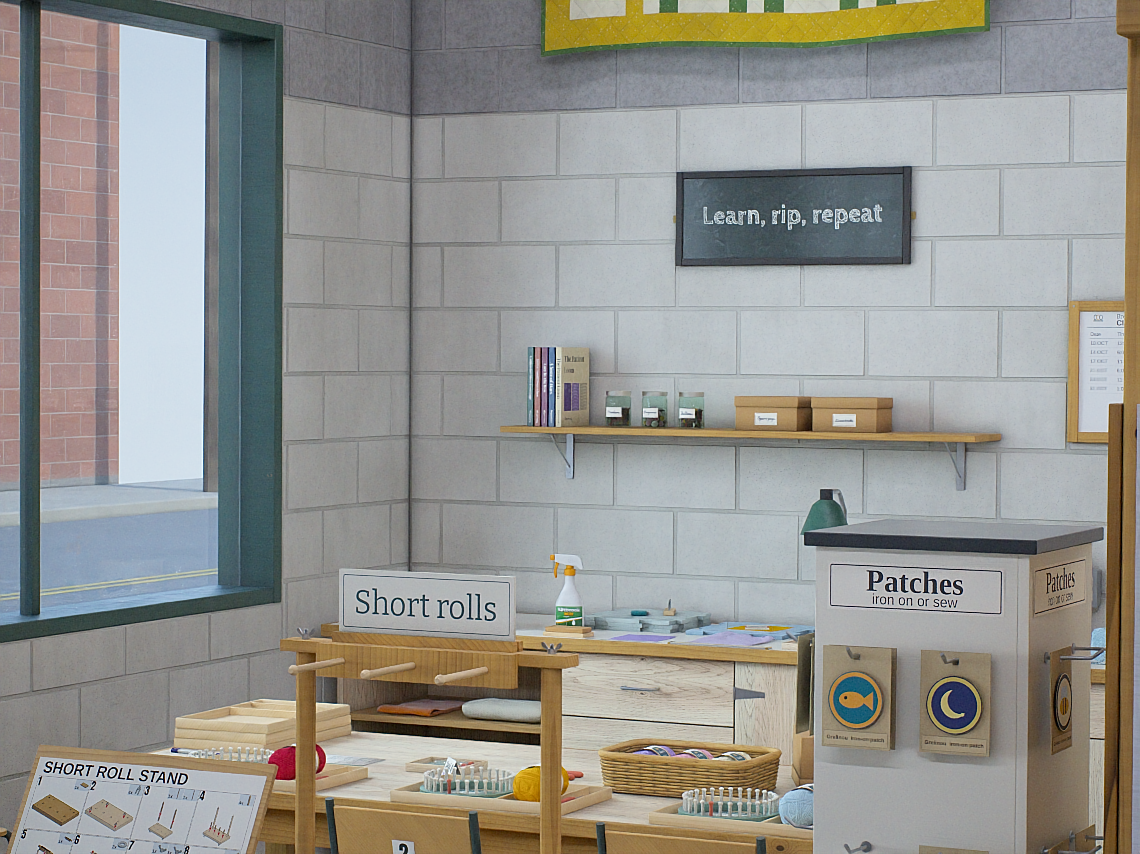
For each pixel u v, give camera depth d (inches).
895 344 317.75
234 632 311.40
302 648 149.53
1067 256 308.52
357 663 147.19
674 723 306.06
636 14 327.40
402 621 147.47
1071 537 113.09
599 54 333.60
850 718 111.22
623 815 222.72
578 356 331.23
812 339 322.24
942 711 110.16
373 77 336.79
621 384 333.30
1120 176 305.64
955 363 314.60
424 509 345.77
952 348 314.72
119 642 291.71
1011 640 109.66
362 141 334.68
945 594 110.82
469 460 342.75
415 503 346.32
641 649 305.84
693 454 329.27
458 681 144.50
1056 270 309.11
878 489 319.05
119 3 289.67
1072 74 307.79
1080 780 116.39
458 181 342.67
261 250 318.37
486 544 341.99
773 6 318.37
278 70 317.52
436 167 343.88
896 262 316.67
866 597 112.31
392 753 256.04
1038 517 310.71
